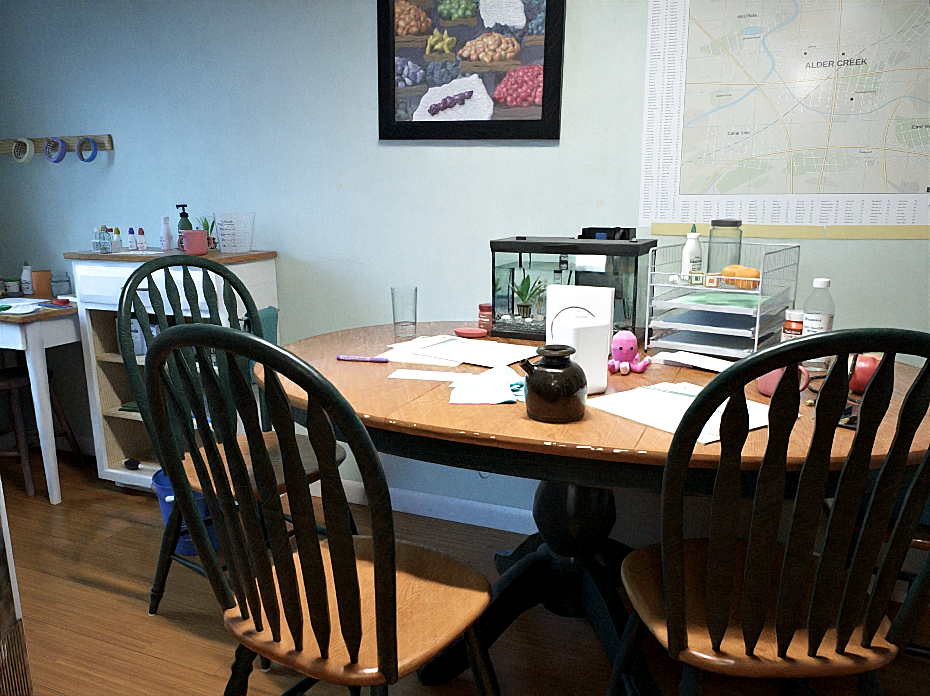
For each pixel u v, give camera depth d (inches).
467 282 97.31
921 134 74.33
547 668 72.78
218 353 84.64
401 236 99.75
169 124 111.27
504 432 50.62
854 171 77.29
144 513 108.62
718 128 81.57
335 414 37.19
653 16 81.86
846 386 37.99
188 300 82.37
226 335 37.89
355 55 96.97
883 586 44.46
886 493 41.27
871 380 37.96
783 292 76.58
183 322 81.40
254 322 88.13
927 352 36.93
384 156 98.31
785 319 76.00
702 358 69.71
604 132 86.50
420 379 64.87
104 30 112.48
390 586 40.86
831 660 45.04
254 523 44.12
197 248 100.01
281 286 109.25
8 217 129.26
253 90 104.23
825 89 76.80
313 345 79.45
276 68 102.04
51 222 125.35
